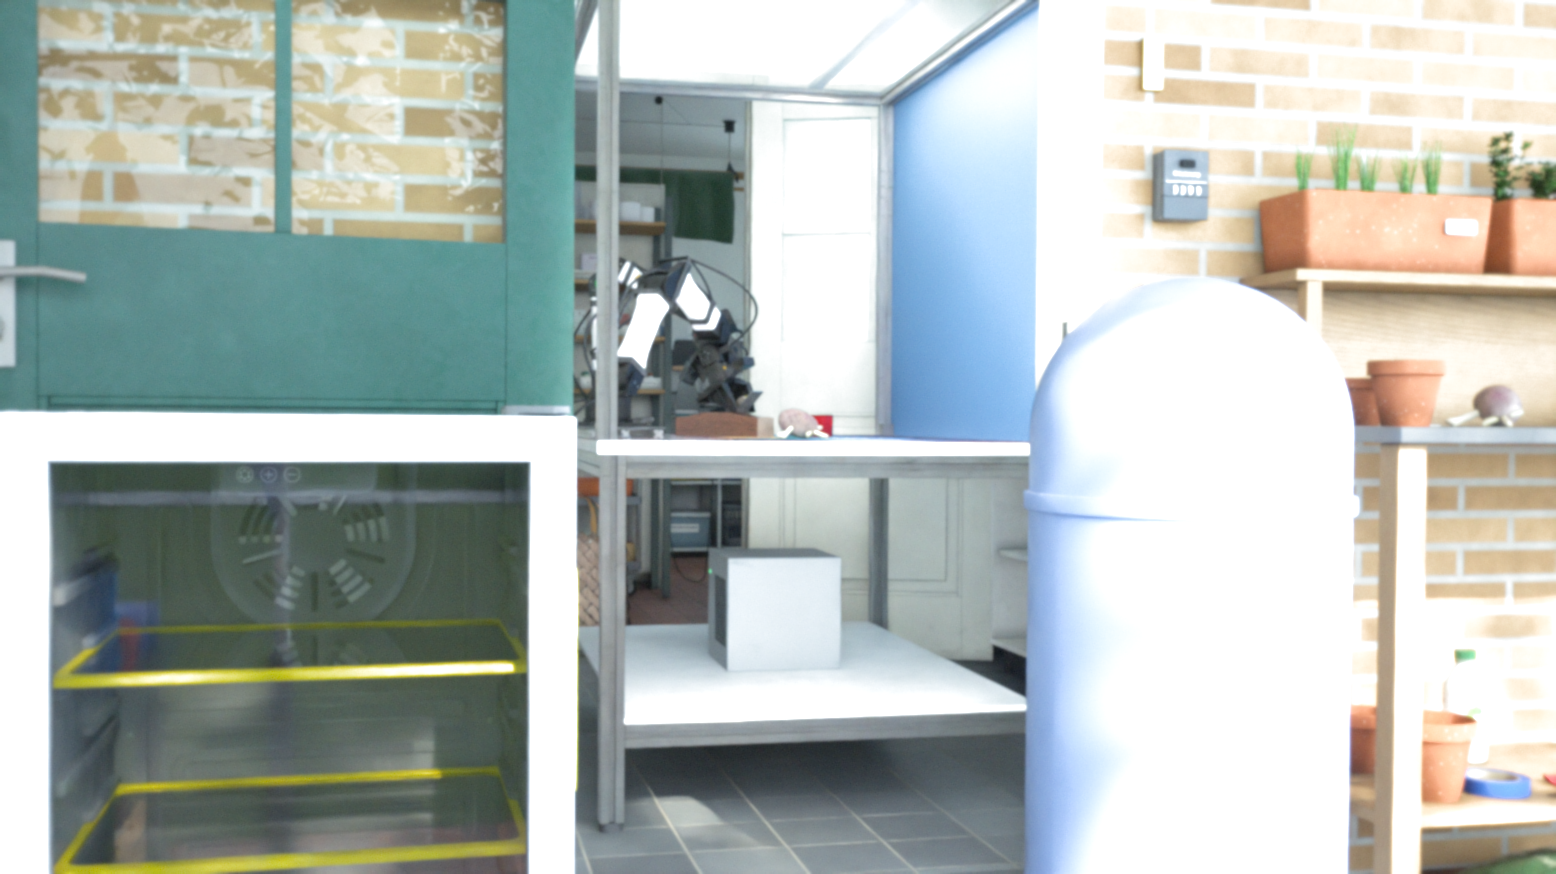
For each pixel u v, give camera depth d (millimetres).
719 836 3183
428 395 2435
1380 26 2924
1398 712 2420
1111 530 2102
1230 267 2865
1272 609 2059
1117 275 2814
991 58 3881
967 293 4055
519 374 2485
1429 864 2988
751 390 3961
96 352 2262
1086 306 2795
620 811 3201
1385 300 2905
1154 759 2075
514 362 2482
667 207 7357
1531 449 3019
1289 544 2065
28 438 1290
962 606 5497
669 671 3797
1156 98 2824
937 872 2942
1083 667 2136
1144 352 2104
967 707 3356
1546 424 2990
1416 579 2422
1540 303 2981
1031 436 2276
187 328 2306
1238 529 2050
